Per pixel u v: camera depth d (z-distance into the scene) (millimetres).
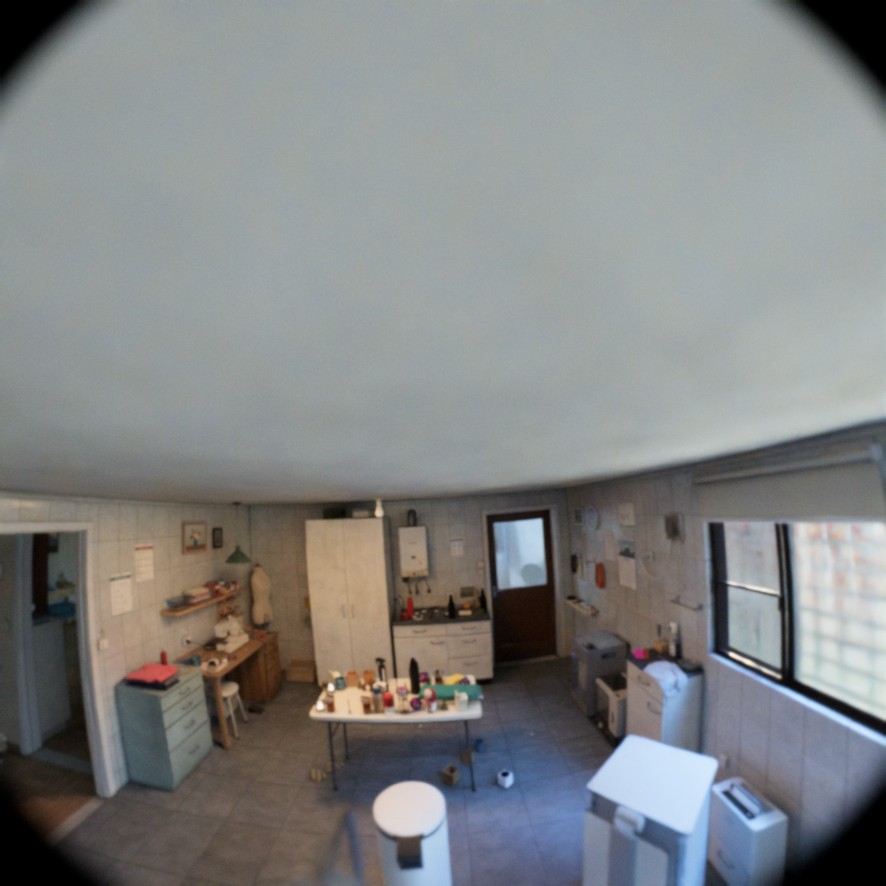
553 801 1667
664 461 1493
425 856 1009
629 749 1214
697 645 1807
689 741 1606
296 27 52
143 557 2342
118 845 1124
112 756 1552
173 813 1430
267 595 3840
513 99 75
